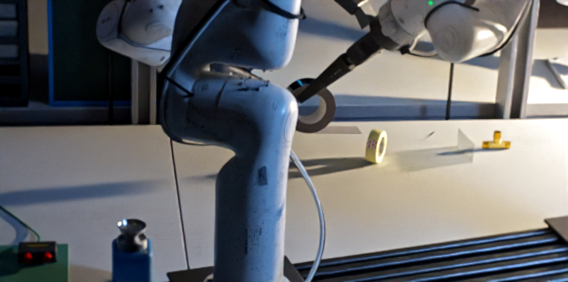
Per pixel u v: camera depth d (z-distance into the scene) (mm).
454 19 2374
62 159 2662
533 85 3034
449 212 2550
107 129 2776
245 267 2127
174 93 2067
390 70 3071
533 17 2809
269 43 2026
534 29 2820
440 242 2370
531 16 2813
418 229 2493
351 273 2290
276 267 2149
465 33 2367
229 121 2047
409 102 2937
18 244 2360
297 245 2430
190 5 2051
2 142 2711
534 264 2328
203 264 2366
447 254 2338
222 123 2051
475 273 2296
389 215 2532
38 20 3229
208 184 2602
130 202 2534
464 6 2394
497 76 3067
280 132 2046
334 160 2703
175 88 2065
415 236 2472
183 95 2065
